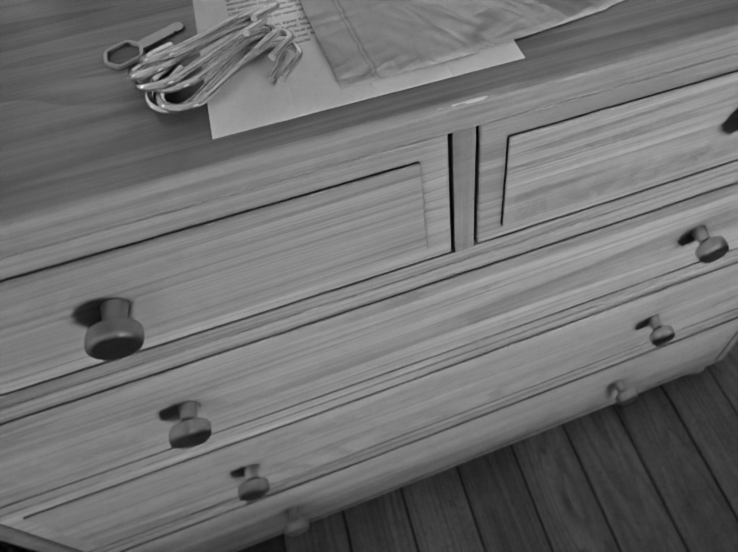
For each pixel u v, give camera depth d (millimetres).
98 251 353
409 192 409
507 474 1036
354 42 372
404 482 948
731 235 662
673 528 981
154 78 342
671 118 454
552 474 1035
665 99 433
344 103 343
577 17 386
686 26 381
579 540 973
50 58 371
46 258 343
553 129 413
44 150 324
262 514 811
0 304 353
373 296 499
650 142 468
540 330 679
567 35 377
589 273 605
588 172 468
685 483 1022
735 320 915
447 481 1030
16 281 344
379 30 379
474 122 356
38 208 300
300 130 331
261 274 419
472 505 1007
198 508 711
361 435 719
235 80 356
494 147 411
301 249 414
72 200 303
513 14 387
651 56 370
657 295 718
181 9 400
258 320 466
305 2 399
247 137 328
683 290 737
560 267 573
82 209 304
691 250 654
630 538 973
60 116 340
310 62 365
